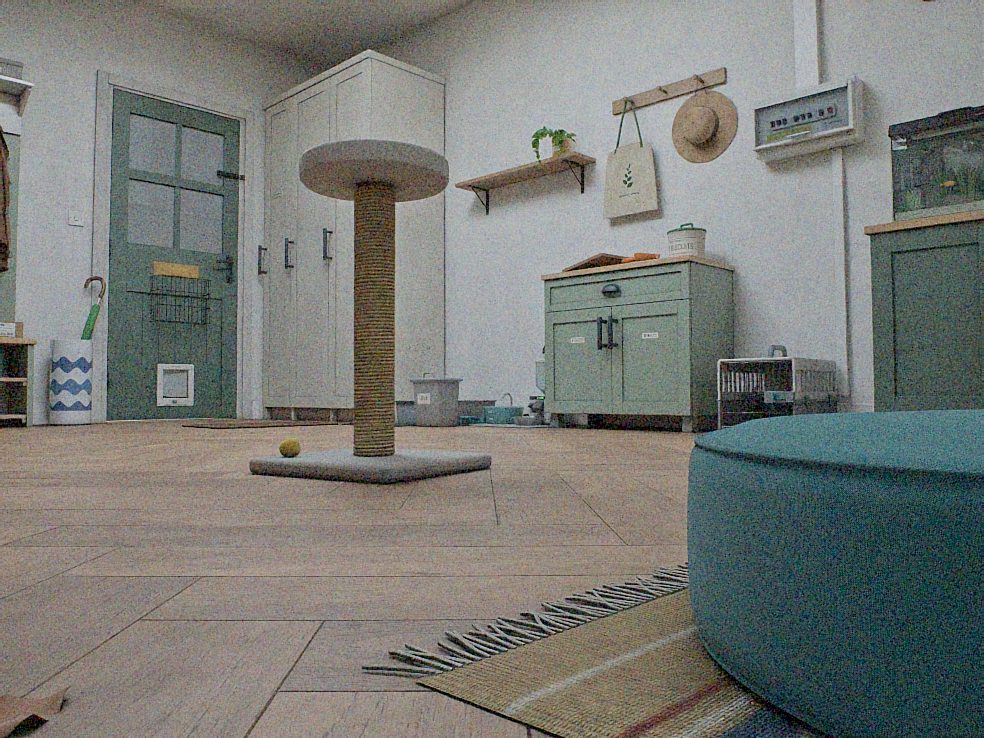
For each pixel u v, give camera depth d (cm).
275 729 38.8
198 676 46.1
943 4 299.0
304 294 499.9
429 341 484.7
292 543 87.8
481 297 473.9
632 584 67.4
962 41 294.2
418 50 521.5
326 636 53.9
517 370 451.9
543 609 60.7
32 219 435.1
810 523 36.2
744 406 323.7
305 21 509.3
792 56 341.6
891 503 32.6
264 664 48.3
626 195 395.3
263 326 537.3
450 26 499.7
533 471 168.4
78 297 451.9
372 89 458.1
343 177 166.1
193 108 505.0
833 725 35.3
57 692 42.6
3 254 413.3
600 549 84.0
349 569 74.7
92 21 460.7
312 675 46.4
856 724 33.9
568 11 431.5
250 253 530.1
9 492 132.4
